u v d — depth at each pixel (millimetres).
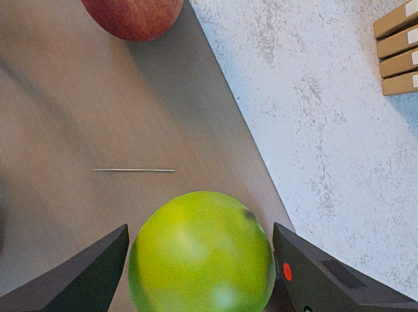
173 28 203
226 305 95
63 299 72
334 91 210
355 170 215
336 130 212
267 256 112
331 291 76
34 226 210
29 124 204
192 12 203
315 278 85
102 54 203
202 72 207
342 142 213
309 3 205
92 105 205
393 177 217
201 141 210
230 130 211
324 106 211
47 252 211
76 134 206
